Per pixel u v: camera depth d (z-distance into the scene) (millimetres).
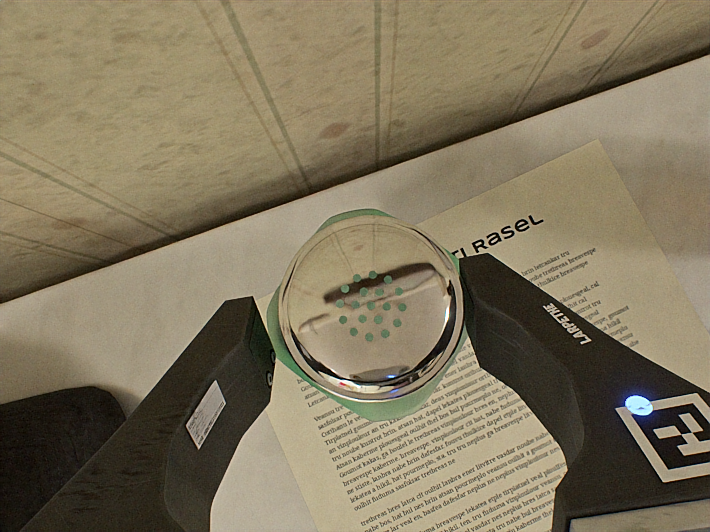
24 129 148
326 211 245
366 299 125
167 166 201
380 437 230
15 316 243
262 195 272
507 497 225
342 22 151
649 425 86
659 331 232
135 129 168
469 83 224
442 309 126
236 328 132
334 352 125
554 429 114
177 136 182
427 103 229
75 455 211
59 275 284
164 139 181
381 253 128
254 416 136
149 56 136
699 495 75
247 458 231
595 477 81
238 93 168
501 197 242
